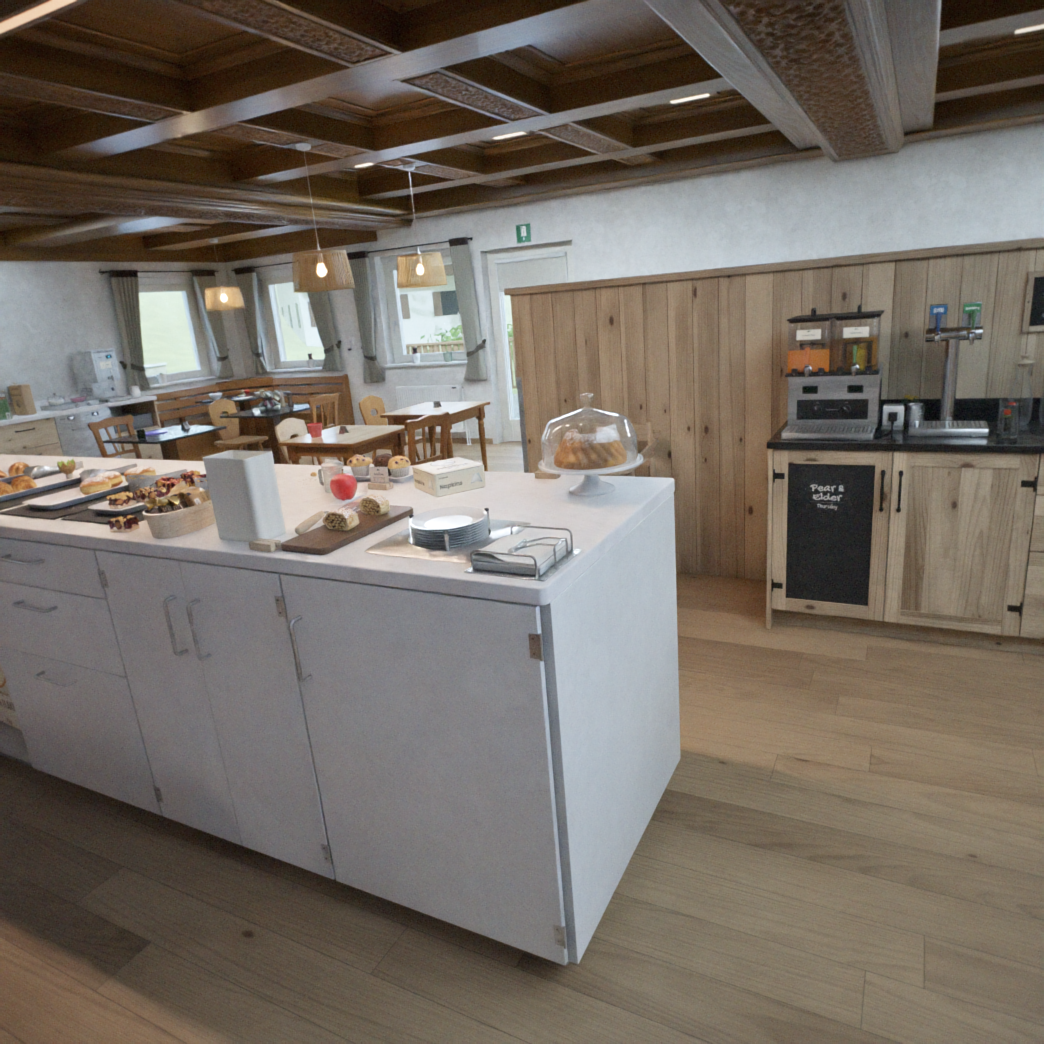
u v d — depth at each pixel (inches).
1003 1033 62.08
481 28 124.26
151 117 157.76
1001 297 126.81
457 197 304.29
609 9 119.77
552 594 57.94
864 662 123.09
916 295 132.42
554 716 60.77
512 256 317.85
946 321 124.64
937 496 118.72
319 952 75.72
